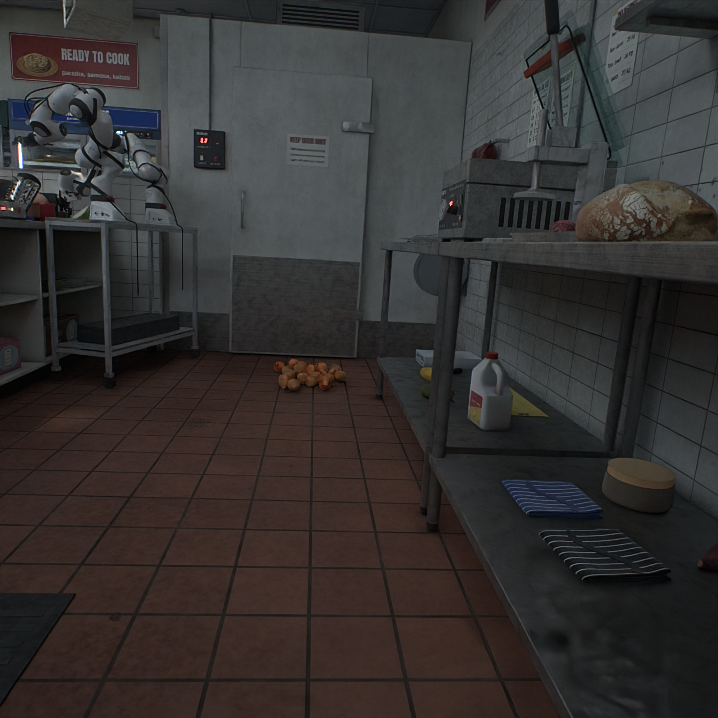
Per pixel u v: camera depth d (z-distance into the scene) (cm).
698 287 155.4
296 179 406.9
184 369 372.9
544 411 231.6
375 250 431.1
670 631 97.9
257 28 394.0
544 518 137.2
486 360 204.8
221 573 149.5
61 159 560.7
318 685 113.7
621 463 151.9
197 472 212.2
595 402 208.6
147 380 339.7
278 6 436.9
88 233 402.0
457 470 163.9
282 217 411.7
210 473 212.0
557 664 88.3
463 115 415.3
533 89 283.3
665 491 141.6
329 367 404.9
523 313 283.7
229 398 312.1
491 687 115.8
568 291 234.6
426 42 403.3
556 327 244.7
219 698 109.0
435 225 430.3
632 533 132.3
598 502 148.0
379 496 201.1
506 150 320.3
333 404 312.5
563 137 141.6
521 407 234.2
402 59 404.6
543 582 110.3
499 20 344.5
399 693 112.9
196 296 400.7
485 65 369.1
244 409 293.7
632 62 193.1
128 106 599.1
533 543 125.0
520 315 287.6
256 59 398.0
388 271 313.2
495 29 350.8
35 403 283.0
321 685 113.7
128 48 587.0
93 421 261.6
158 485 199.4
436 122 415.0
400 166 419.6
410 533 176.4
